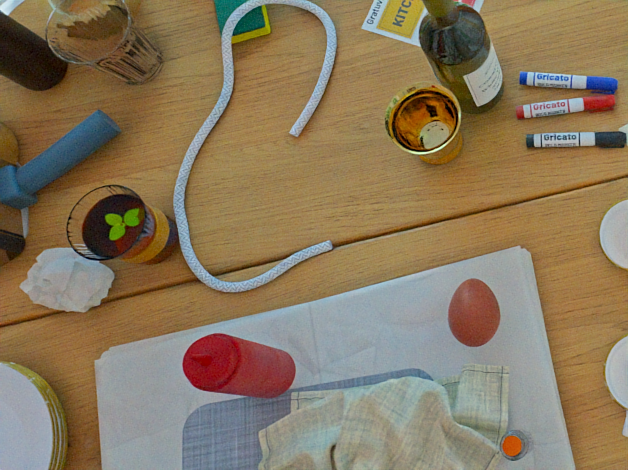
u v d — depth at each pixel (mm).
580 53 1169
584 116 1140
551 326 1056
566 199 1105
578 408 1025
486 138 1133
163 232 1054
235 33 1163
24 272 1091
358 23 1189
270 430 999
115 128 1121
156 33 1191
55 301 1037
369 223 1101
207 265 1088
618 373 1021
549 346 1048
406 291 1051
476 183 1114
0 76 1175
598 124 1136
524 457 989
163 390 1021
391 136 1033
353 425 971
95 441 1026
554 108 1127
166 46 1184
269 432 998
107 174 1129
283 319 1044
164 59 1178
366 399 975
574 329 1054
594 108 1133
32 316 1076
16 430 1002
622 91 1150
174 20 1196
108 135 1116
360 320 1041
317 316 1044
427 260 1084
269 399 1014
